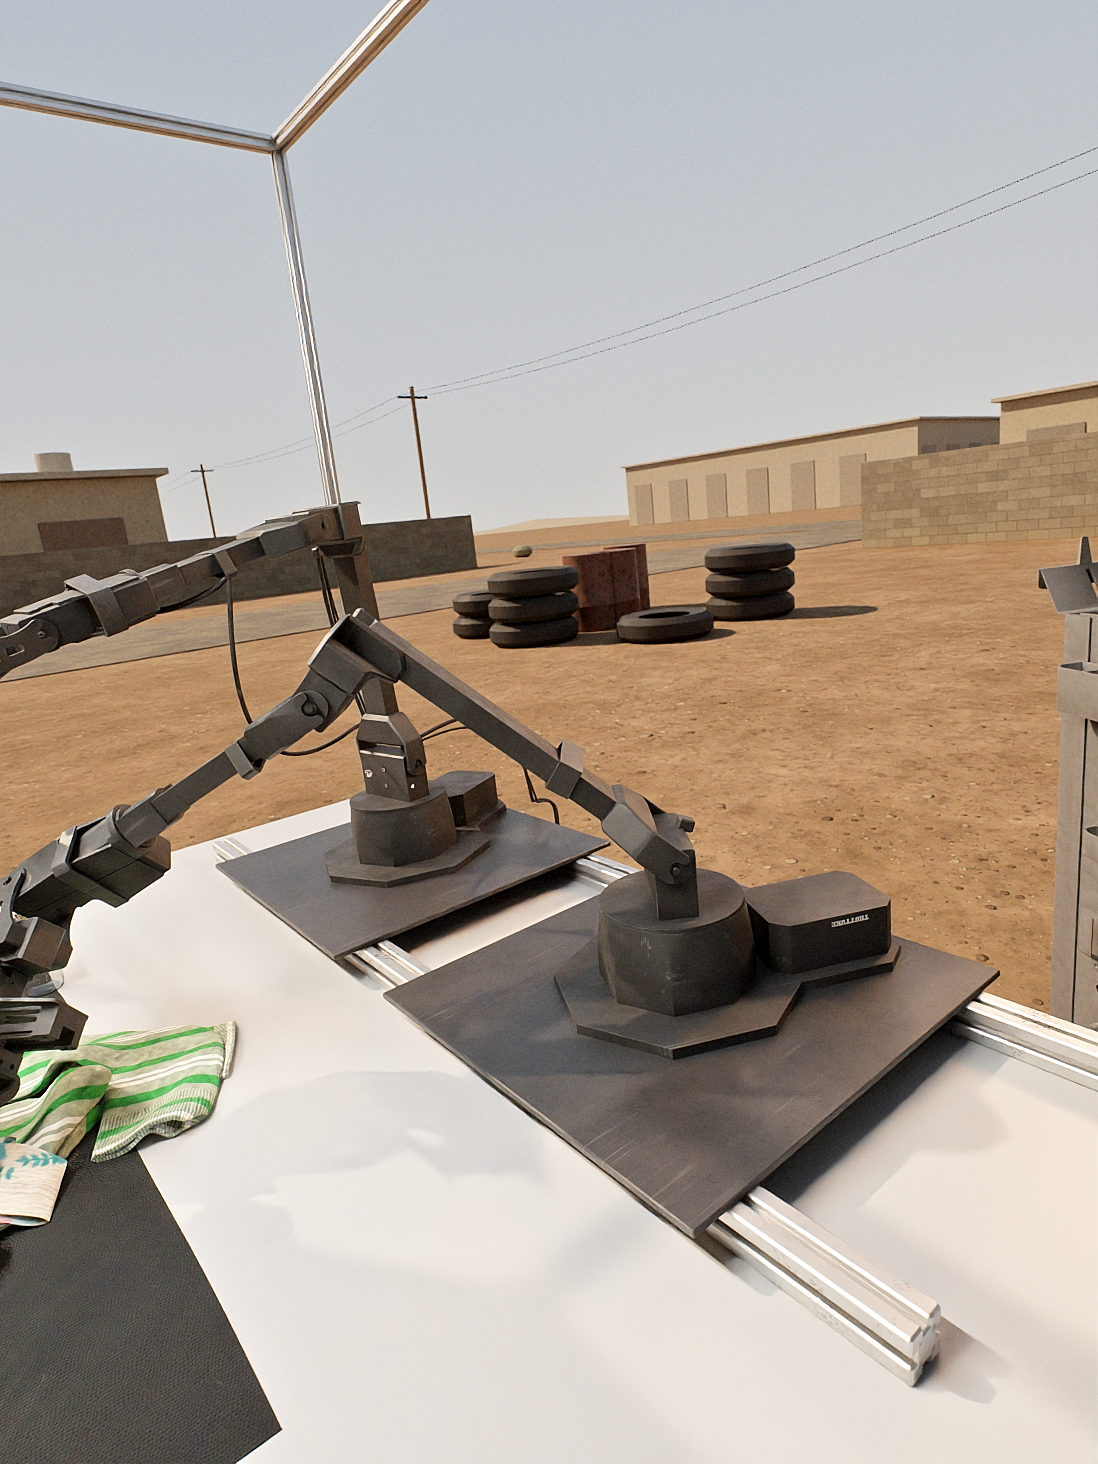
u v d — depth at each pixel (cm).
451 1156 61.4
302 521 90.4
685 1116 57.7
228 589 87.5
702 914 68.4
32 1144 63.7
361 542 99.4
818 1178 55.9
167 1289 52.5
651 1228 53.4
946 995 68.3
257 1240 55.6
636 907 70.8
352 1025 79.4
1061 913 139.8
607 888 75.1
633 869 100.4
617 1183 57.3
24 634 73.5
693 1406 42.5
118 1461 42.6
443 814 107.8
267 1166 62.3
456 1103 67.0
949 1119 59.9
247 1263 53.9
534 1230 54.2
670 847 66.0
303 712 62.8
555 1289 49.8
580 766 68.2
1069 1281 47.0
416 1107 67.0
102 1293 52.7
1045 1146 56.7
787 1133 55.2
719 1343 45.6
